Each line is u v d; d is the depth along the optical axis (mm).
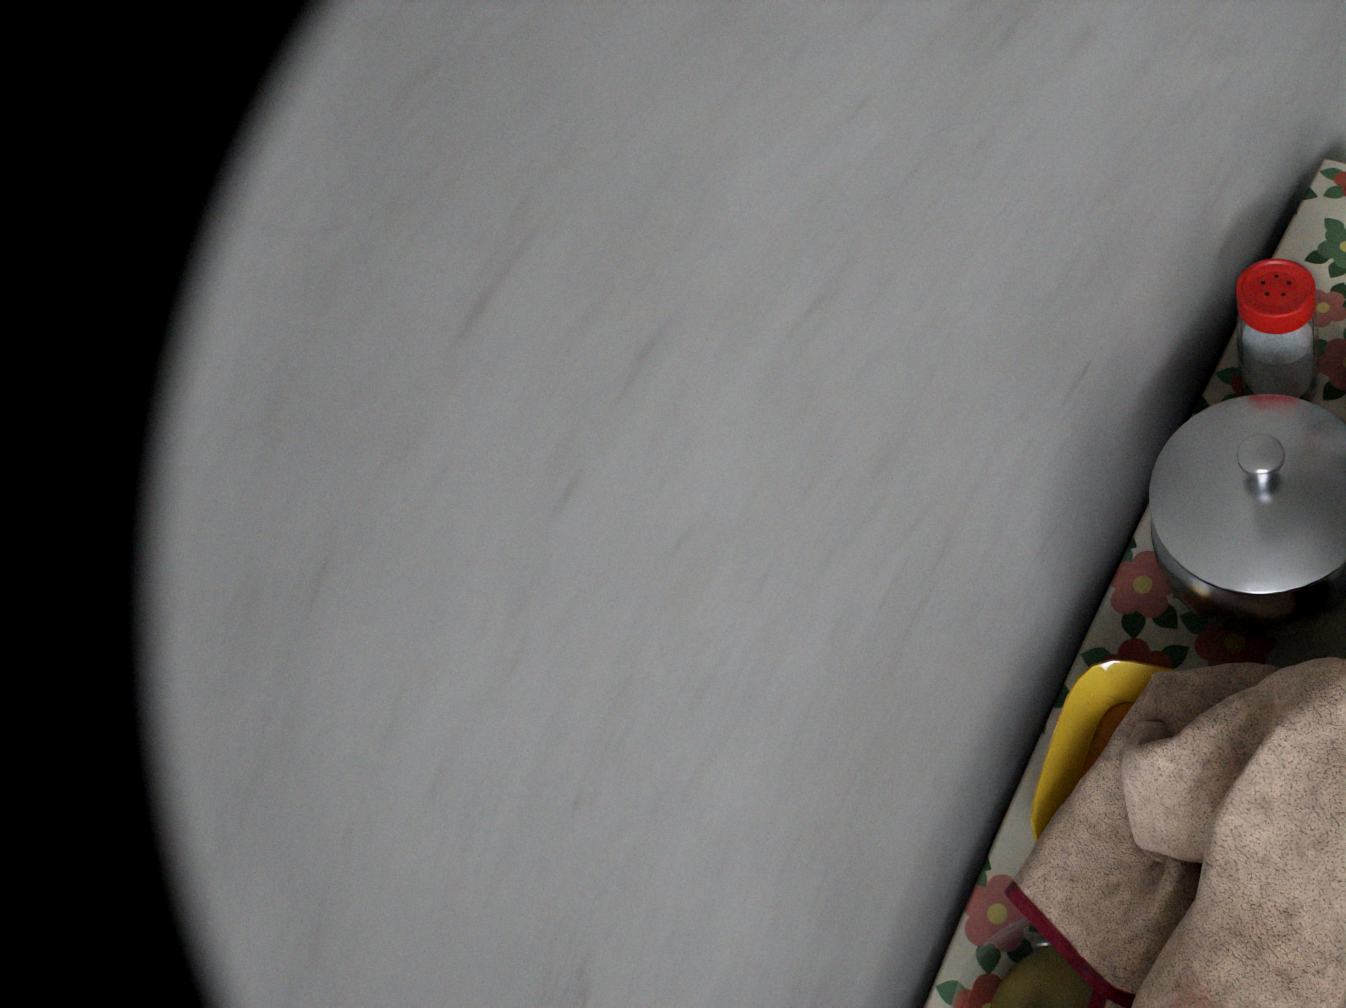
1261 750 330
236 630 91
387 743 129
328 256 92
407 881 137
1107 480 458
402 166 100
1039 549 410
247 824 96
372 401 111
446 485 133
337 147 86
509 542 152
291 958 106
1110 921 379
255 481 90
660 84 148
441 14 93
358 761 122
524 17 110
